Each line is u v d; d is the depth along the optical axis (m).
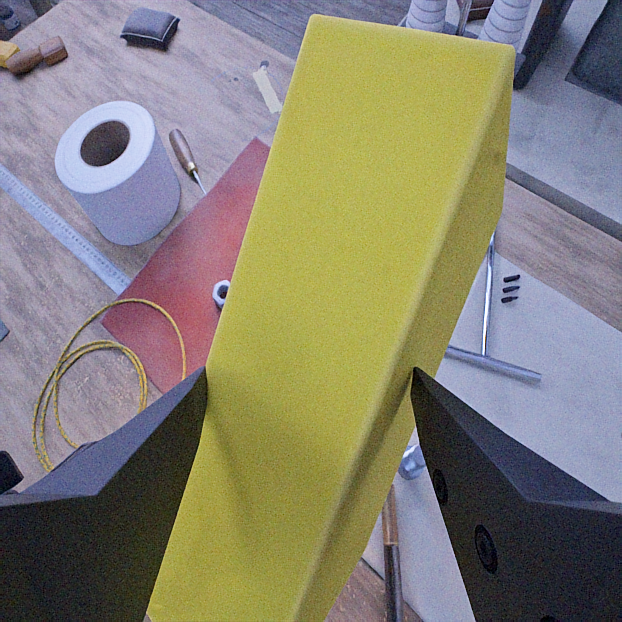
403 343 0.093
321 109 0.107
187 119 0.687
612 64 0.613
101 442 0.085
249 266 0.119
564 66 0.672
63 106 0.727
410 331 0.095
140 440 0.086
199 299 0.535
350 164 0.102
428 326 0.117
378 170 0.097
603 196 0.556
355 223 0.100
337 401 0.101
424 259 0.090
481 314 0.496
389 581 0.368
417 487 0.419
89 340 0.523
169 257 0.567
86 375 0.503
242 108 0.689
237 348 0.120
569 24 0.716
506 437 0.086
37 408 0.487
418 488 0.419
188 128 0.678
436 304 0.115
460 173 0.087
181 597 0.130
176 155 0.653
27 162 0.673
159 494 0.094
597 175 0.572
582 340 0.472
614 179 0.567
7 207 0.633
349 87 0.103
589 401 0.443
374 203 0.098
